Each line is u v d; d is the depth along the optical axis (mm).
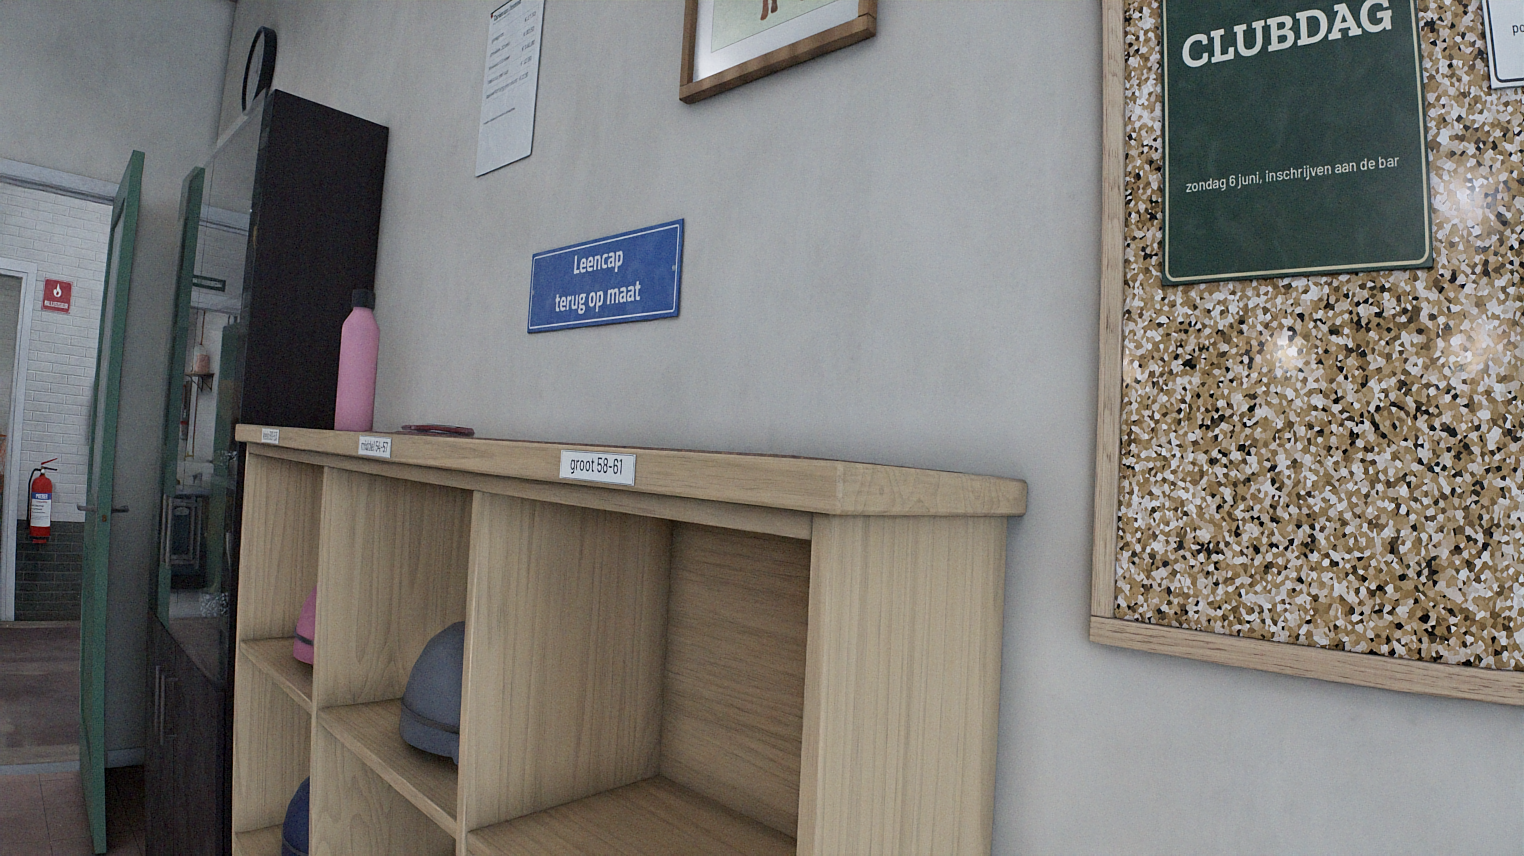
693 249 1104
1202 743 636
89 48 2922
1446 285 531
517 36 1480
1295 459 596
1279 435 605
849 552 557
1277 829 591
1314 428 588
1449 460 523
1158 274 678
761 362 1002
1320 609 575
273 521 1546
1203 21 658
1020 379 771
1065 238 750
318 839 1165
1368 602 553
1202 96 656
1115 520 684
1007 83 801
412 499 1295
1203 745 635
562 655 944
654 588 1057
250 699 1505
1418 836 523
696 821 928
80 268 5145
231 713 1613
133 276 3106
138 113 3093
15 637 4441
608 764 998
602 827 890
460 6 1676
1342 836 559
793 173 989
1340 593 567
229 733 1608
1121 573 681
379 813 1244
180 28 3206
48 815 2488
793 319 972
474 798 853
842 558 551
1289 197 606
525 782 904
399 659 1276
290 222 1711
